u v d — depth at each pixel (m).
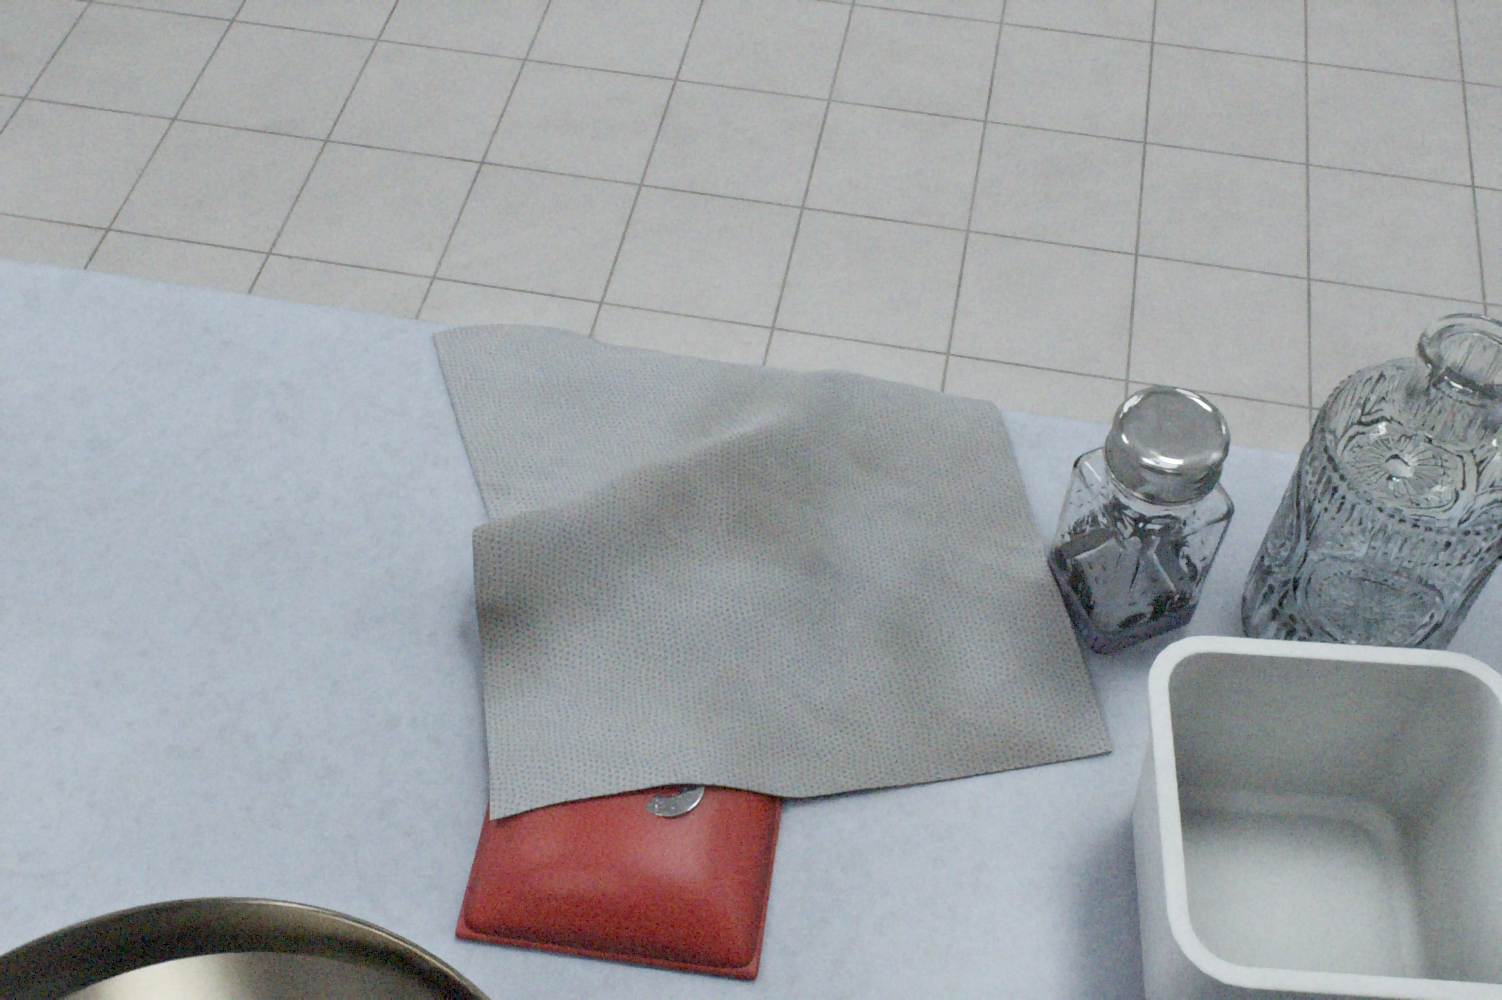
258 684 0.611
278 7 2.257
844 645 0.621
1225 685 0.537
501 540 0.604
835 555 0.640
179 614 0.628
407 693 0.609
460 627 0.626
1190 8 2.278
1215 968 0.462
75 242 1.989
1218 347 1.910
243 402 0.690
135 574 0.639
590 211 2.030
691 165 2.081
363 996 0.300
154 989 0.299
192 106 2.136
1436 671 0.524
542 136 2.109
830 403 0.679
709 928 0.545
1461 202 2.056
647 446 0.676
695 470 0.629
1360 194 2.063
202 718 0.602
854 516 0.656
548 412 0.687
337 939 0.289
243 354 0.706
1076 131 2.126
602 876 0.546
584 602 0.607
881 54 2.212
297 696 0.608
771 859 0.568
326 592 0.635
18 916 0.557
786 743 0.592
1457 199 2.059
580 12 2.258
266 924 0.289
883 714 0.604
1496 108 2.162
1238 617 0.633
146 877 0.566
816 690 0.609
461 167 2.074
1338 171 2.087
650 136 2.112
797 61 2.202
